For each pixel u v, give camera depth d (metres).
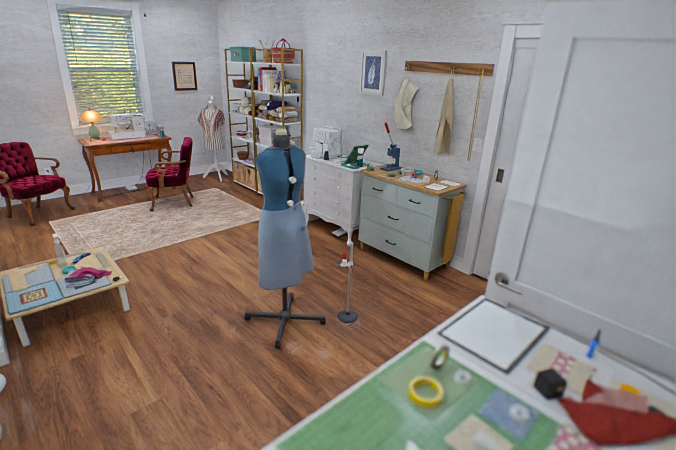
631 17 1.166
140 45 5.243
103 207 4.863
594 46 1.266
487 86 3.083
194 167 6.351
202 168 6.442
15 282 2.682
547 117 1.420
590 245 1.427
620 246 1.354
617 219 1.341
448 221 3.307
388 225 3.654
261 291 3.235
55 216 4.535
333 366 2.465
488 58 3.021
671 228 1.231
